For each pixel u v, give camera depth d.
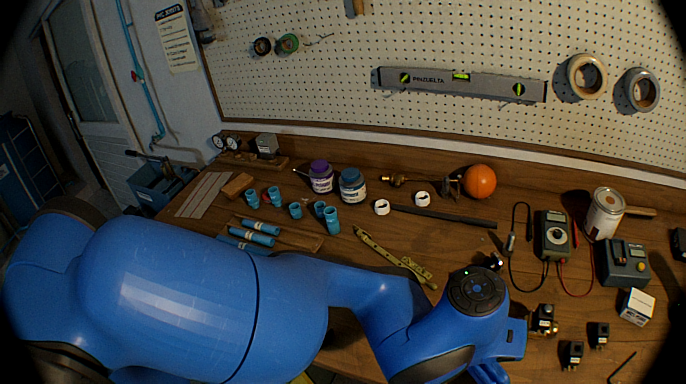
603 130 0.674
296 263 0.276
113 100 1.556
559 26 0.593
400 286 0.400
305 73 0.995
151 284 0.151
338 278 0.342
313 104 1.056
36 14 1.476
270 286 0.207
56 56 1.690
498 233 0.791
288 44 0.952
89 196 3.084
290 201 1.036
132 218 0.175
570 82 0.610
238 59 1.064
